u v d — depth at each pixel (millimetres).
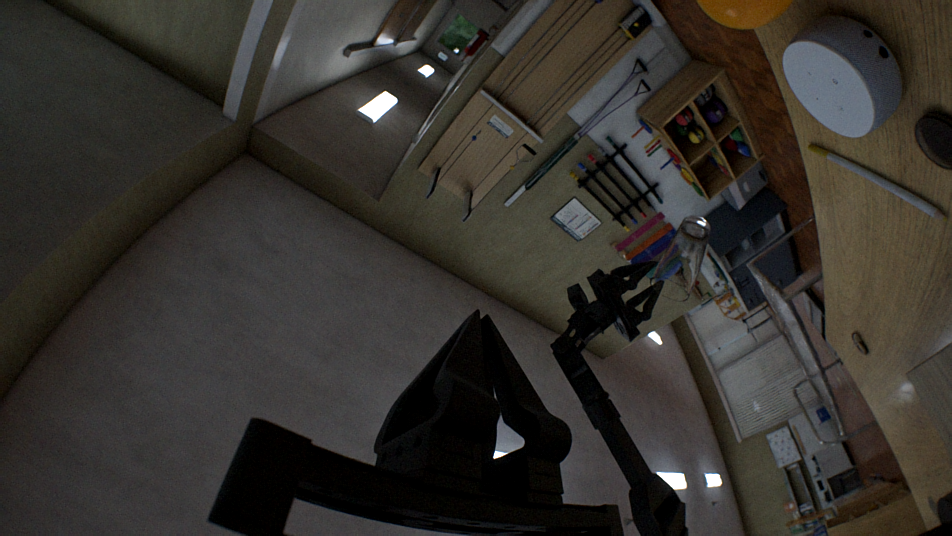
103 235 1053
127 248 1315
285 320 1878
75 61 1148
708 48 1391
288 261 2146
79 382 828
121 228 1191
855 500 1511
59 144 950
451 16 7599
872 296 259
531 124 2180
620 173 2375
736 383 6655
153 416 1035
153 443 967
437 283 3120
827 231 322
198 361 1354
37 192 789
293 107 2746
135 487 794
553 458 99
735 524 4341
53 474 539
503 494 92
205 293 1583
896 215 152
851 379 2131
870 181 171
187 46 1680
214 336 1494
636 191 2473
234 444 1249
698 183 1990
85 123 1123
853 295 322
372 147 3256
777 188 1898
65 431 674
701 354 8056
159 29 1527
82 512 555
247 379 1500
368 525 1414
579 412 3323
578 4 1566
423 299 2860
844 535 1197
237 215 2036
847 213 242
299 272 2161
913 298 163
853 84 103
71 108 1061
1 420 444
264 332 1732
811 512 3430
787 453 4662
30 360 666
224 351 1492
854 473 3136
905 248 154
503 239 3010
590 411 398
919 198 112
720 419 6592
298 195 2573
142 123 1465
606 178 2488
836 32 97
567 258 3136
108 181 1050
